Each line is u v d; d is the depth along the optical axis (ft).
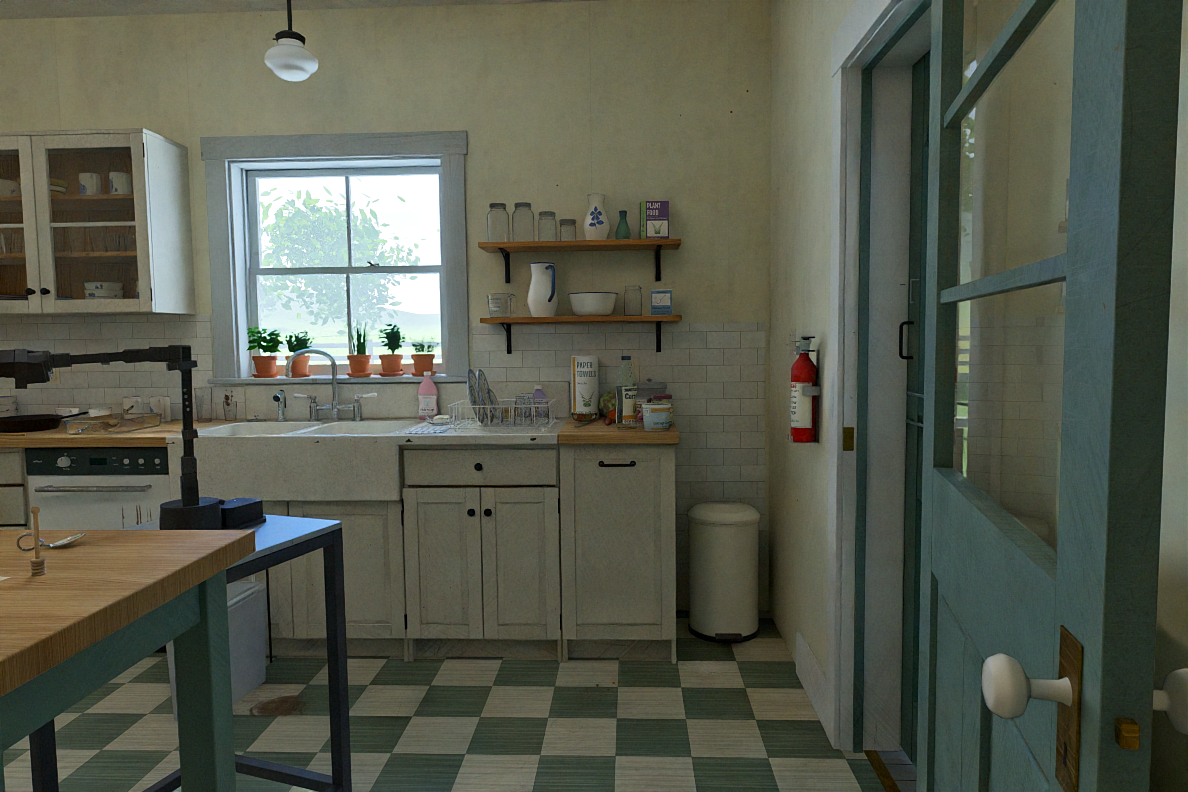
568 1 11.049
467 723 8.292
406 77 11.232
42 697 3.371
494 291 11.407
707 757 7.564
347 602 9.821
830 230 7.837
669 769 7.362
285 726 8.275
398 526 9.705
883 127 7.199
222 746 4.753
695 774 7.273
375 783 7.189
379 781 7.220
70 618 3.365
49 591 3.736
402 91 11.249
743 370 11.308
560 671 9.559
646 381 11.382
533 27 11.100
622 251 11.281
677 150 11.140
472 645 10.016
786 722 8.230
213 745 4.668
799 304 9.294
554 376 11.437
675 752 7.662
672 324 11.304
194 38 11.324
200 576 4.295
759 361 11.288
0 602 3.585
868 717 7.622
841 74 7.199
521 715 8.454
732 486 11.442
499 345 11.438
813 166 8.531
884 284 7.305
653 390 10.811
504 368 11.460
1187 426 2.841
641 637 9.674
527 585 9.702
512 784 7.146
